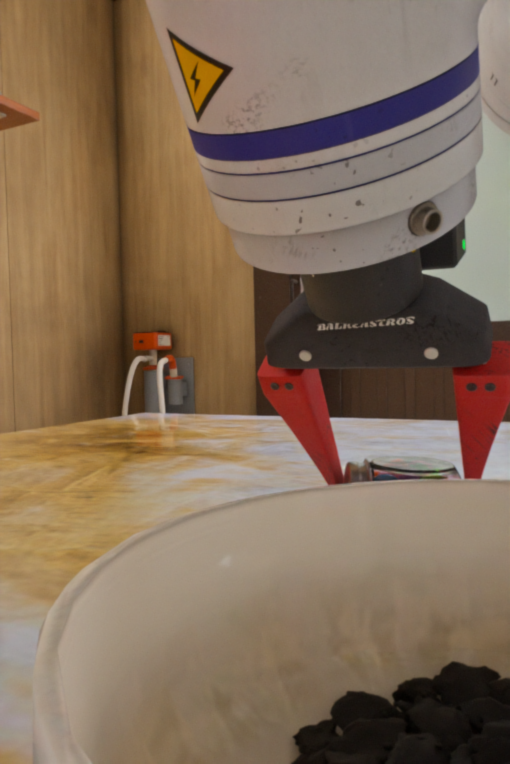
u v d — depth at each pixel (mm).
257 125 176
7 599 252
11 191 1578
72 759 55
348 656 162
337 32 156
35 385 1648
